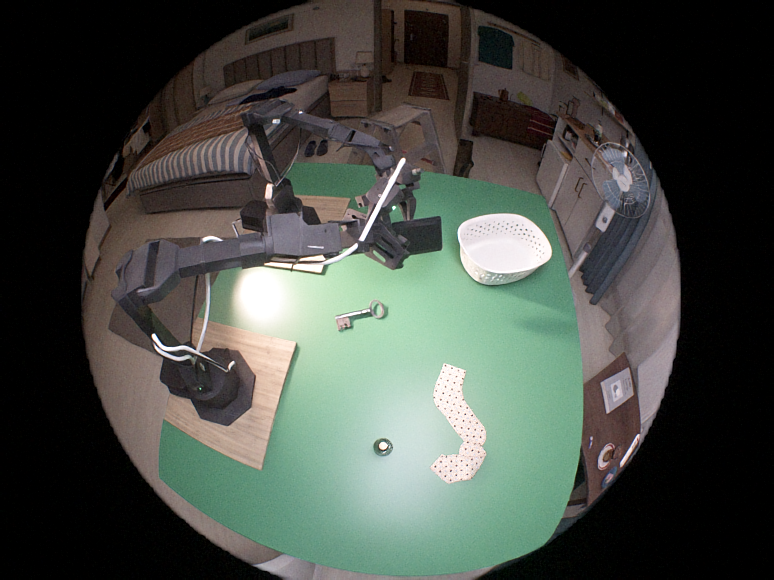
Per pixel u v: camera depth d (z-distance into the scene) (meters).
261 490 0.499
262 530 0.429
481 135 2.912
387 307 0.775
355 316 0.760
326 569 0.776
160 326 0.398
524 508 0.455
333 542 0.433
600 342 1.456
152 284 0.301
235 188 1.912
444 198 1.032
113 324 1.501
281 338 0.723
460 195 1.046
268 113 0.545
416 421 0.609
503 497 0.485
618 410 0.683
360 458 0.561
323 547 0.421
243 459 0.531
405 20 4.356
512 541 0.392
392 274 0.835
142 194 1.974
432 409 0.624
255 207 0.922
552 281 0.823
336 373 0.674
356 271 0.841
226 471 0.514
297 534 0.437
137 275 0.276
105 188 2.773
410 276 0.831
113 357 1.344
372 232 0.481
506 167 2.504
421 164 2.448
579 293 1.671
